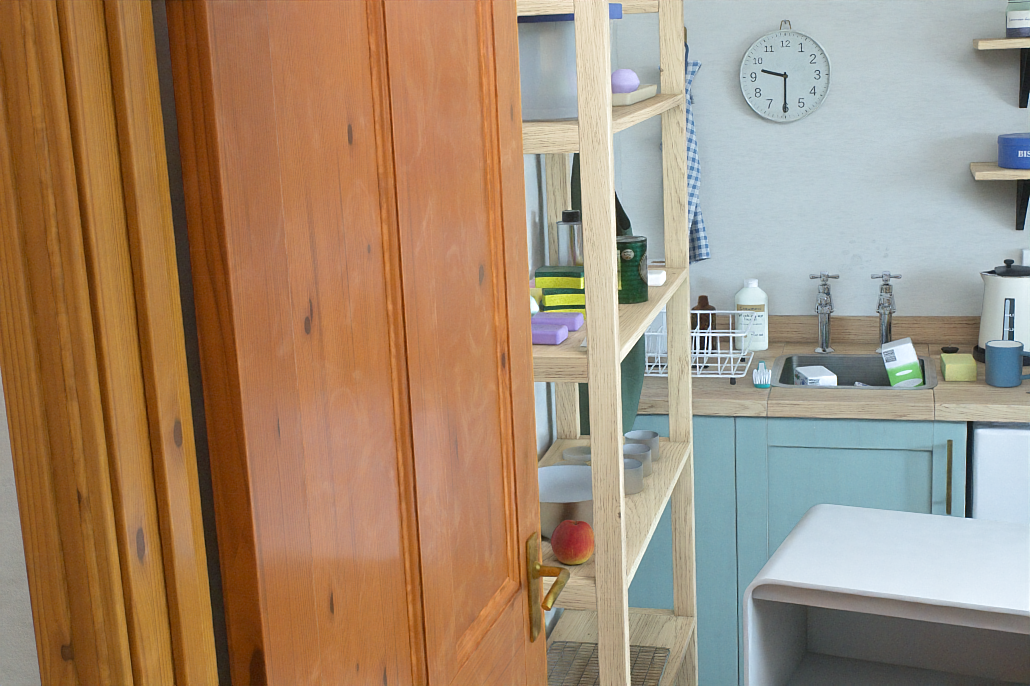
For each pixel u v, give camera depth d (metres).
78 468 1.036
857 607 2.201
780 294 3.729
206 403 1.164
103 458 1.038
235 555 1.188
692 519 2.931
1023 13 3.281
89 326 1.018
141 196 1.054
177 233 1.419
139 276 1.061
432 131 1.610
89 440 1.032
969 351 3.542
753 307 3.633
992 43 3.257
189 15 1.092
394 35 1.462
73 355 1.020
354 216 1.400
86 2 1.000
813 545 2.363
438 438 1.610
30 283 1.015
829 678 2.521
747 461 3.244
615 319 2.084
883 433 3.153
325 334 1.339
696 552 3.322
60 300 1.009
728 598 3.328
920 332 3.642
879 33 3.526
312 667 1.293
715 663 3.372
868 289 3.670
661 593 3.367
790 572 2.253
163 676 1.115
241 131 1.146
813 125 3.614
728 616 3.338
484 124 1.791
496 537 1.869
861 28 3.534
